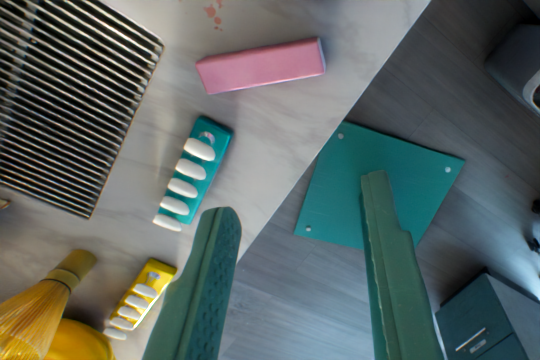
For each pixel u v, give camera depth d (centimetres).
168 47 26.2
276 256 138.7
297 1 25.3
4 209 32.4
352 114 109.1
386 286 10.0
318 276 147.0
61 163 30.6
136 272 38.1
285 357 176.7
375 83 104.4
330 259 142.2
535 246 142.4
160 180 32.2
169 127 29.6
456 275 154.5
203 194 32.3
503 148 120.8
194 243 12.8
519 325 127.0
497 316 127.6
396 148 115.6
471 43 100.5
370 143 113.7
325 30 26.5
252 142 31.0
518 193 132.3
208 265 11.9
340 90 29.2
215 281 12.0
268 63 25.1
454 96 108.8
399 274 10.1
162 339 10.1
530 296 161.3
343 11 25.9
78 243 35.3
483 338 127.9
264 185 33.5
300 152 32.0
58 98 27.6
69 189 32.0
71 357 35.9
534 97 94.8
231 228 14.1
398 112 110.1
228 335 163.0
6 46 29.2
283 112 29.8
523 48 87.3
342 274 147.6
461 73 105.1
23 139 29.1
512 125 116.2
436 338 8.7
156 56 26.5
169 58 26.6
